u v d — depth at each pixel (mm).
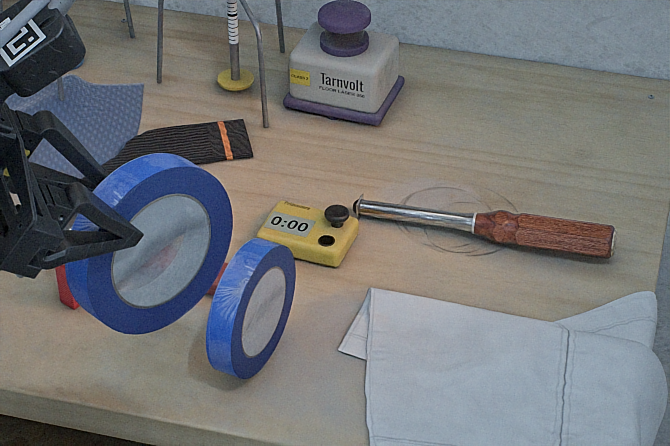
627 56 1749
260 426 1336
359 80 1647
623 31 1731
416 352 1398
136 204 998
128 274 1018
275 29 1833
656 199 1578
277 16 1755
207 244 1058
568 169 1618
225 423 1339
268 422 1340
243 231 1542
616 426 1330
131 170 1003
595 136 1663
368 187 1596
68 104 1706
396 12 1794
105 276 1004
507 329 1411
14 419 2082
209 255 1064
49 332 1429
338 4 1657
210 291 1459
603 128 1675
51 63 877
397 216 1536
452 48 1803
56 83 1739
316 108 1684
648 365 1390
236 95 1727
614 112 1698
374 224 1549
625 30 1730
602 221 1551
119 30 1833
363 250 1518
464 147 1649
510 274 1489
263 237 1505
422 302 1436
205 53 1793
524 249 1518
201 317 1444
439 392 1363
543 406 1349
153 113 1700
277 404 1357
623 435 1323
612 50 1749
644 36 1728
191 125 1673
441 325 1424
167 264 1039
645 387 1380
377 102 1663
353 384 1375
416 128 1676
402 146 1651
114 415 1357
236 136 1658
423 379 1374
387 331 1420
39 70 877
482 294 1467
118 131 1673
